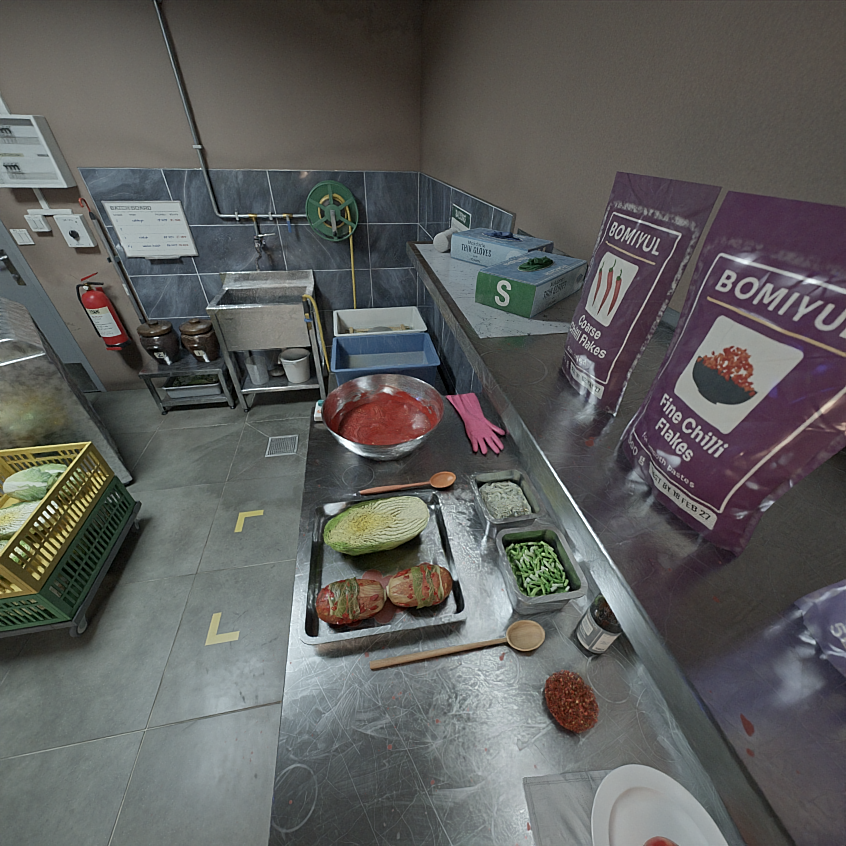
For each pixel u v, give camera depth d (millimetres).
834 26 376
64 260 2379
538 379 470
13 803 1152
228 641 1531
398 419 1269
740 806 183
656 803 569
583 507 307
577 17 761
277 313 2370
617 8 654
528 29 951
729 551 277
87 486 1601
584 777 596
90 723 1311
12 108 1932
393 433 1208
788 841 163
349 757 610
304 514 997
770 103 438
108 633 1545
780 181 435
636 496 318
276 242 2526
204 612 1621
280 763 602
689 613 240
